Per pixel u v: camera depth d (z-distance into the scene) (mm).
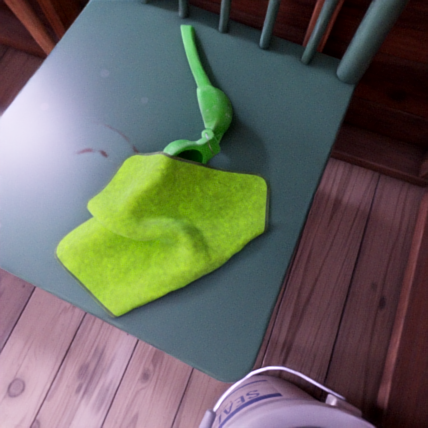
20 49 1017
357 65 427
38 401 759
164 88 456
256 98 451
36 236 399
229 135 435
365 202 885
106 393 762
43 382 770
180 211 399
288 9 665
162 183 374
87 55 472
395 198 889
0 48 1032
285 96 451
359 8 613
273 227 400
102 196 401
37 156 428
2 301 821
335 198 889
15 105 450
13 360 784
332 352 787
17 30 1003
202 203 407
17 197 413
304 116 442
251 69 464
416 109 779
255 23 725
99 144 433
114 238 378
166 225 375
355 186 898
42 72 464
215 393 761
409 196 890
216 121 383
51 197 413
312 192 413
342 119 442
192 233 379
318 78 459
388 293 821
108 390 764
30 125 441
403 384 729
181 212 399
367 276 832
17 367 779
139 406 755
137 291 371
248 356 360
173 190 390
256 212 402
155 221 380
